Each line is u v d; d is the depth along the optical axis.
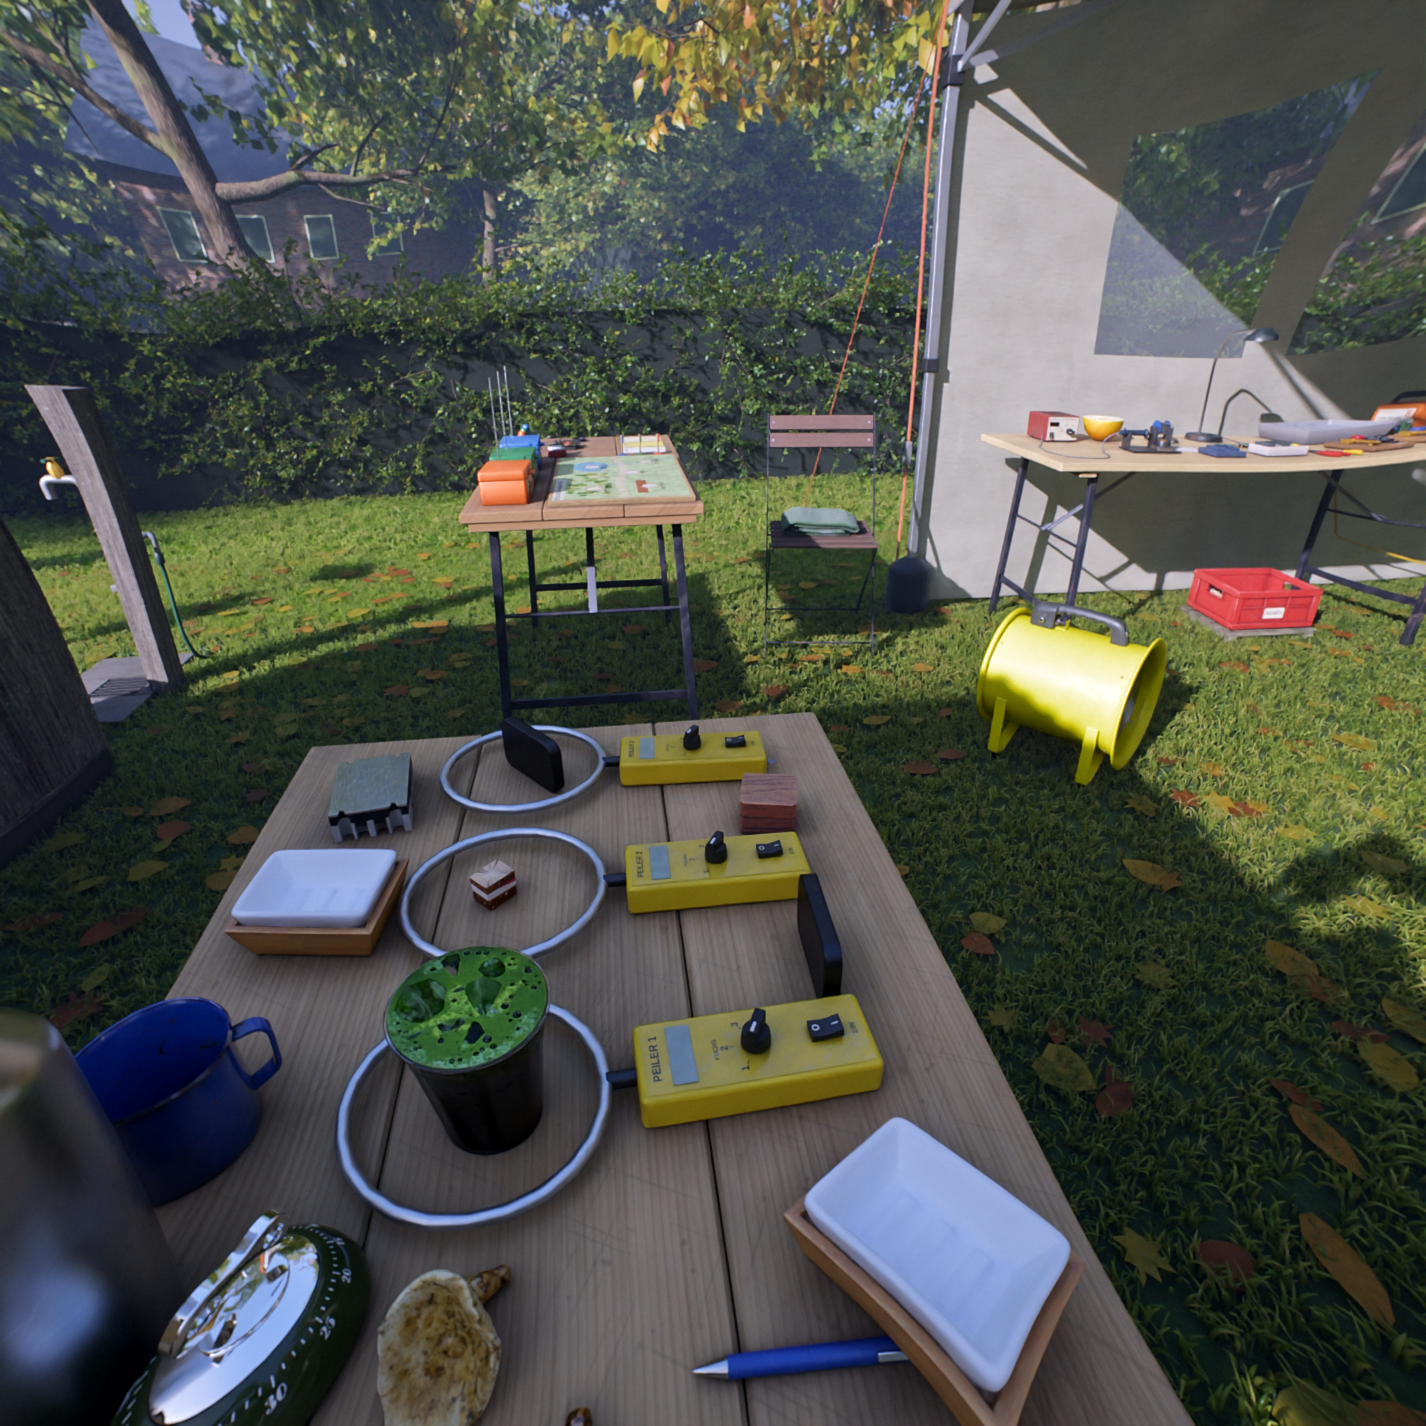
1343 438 2.978
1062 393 3.182
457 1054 0.436
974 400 3.158
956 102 2.622
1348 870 1.836
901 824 2.055
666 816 0.824
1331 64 2.825
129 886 1.835
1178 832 2.025
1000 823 2.052
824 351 5.649
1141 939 1.660
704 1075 0.508
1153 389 3.215
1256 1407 1.002
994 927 1.706
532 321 5.333
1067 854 1.959
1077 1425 0.374
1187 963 1.615
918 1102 0.519
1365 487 3.533
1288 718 2.496
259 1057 0.551
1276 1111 1.281
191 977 0.619
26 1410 0.358
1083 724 2.133
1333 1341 1.070
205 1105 0.453
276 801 2.199
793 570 3.973
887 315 5.585
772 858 0.704
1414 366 3.320
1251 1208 1.180
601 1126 0.488
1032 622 2.271
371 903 0.633
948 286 2.948
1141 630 3.260
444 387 5.452
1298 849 1.899
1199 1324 1.062
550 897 0.708
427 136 23.829
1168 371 3.187
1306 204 2.976
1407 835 1.986
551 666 3.009
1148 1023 1.482
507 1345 0.393
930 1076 0.537
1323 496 3.315
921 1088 0.529
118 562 2.603
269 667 3.047
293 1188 0.465
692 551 4.285
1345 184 2.972
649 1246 0.437
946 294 2.960
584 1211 0.456
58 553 4.556
